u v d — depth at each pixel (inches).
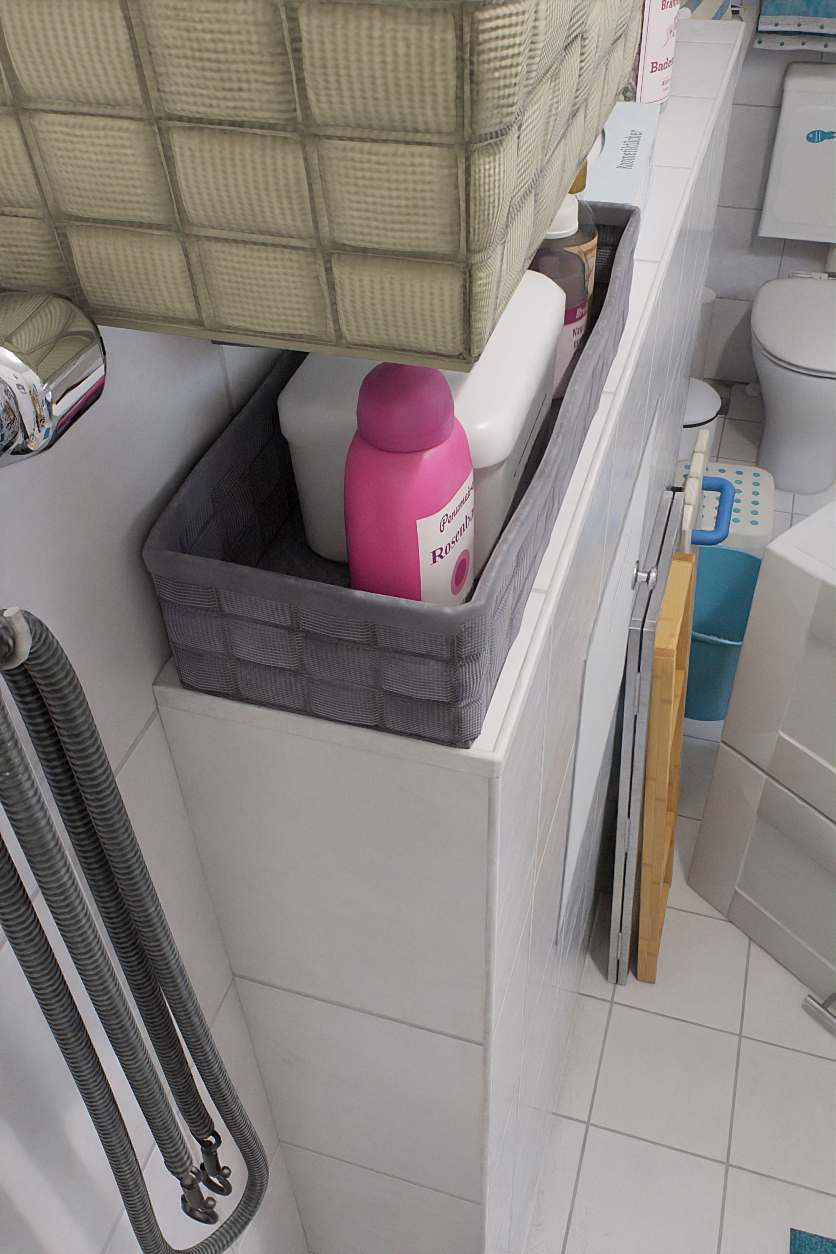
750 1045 66.97
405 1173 32.70
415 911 22.83
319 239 9.98
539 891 30.70
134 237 10.64
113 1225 23.22
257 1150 21.47
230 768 21.43
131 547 18.79
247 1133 20.76
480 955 23.20
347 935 24.35
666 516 56.10
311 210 9.81
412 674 17.77
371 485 16.30
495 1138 31.38
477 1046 25.96
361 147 9.16
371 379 16.04
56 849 12.58
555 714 26.32
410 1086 28.56
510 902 24.33
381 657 17.81
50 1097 19.55
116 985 14.69
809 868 64.49
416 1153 31.42
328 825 21.70
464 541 17.93
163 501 19.59
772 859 66.94
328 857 22.48
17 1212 19.15
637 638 50.29
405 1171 32.59
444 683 17.76
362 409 16.15
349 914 23.73
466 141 8.87
